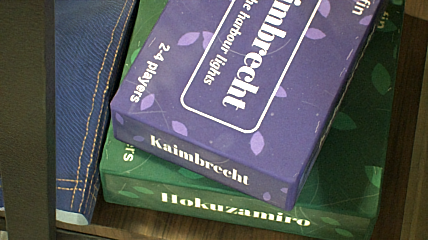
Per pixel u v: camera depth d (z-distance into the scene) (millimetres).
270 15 642
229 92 620
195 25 638
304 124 612
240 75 624
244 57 629
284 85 622
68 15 718
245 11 643
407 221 763
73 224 690
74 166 661
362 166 650
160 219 687
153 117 612
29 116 535
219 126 610
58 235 706
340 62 629
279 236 684
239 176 616
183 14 641
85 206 658
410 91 729
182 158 628
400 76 733
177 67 626
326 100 619
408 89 729
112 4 703
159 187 650
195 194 650
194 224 686
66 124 667
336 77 625
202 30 637
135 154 650
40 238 670
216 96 618
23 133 552
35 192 612
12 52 485
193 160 624
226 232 684
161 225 685
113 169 646
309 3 646
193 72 625
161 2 696
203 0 645
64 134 666
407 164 706
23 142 561
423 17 753
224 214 667
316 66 628
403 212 692
